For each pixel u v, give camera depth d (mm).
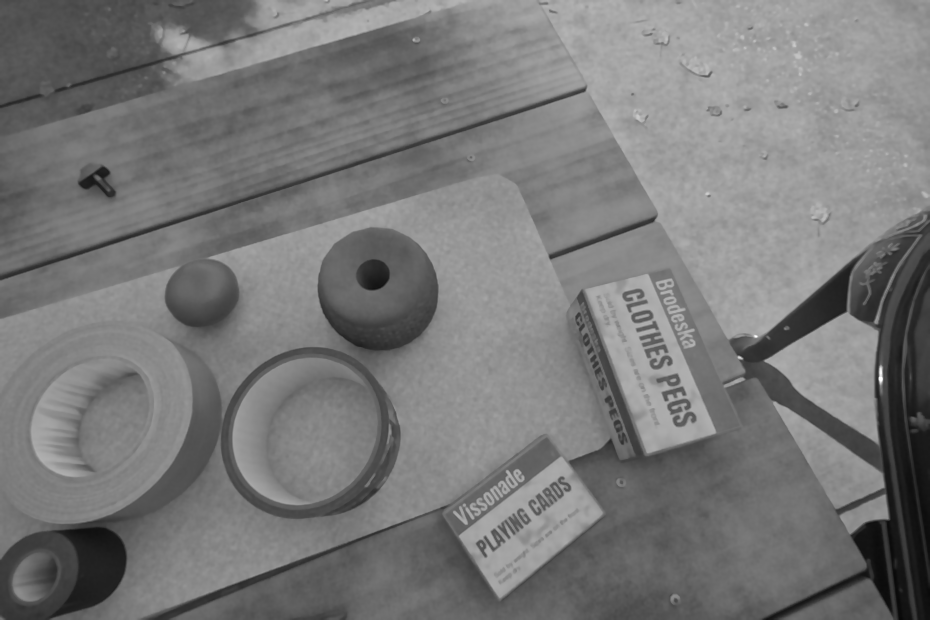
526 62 513
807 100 1489
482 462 383
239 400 339
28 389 356
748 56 1544
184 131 487
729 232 1347
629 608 353
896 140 1442
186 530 368
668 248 444
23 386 357
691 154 1428
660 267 438
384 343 373
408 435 389
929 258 633
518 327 418
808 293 1289
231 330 417
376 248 369
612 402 366
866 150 1431
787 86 1506
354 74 509
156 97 500
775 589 357
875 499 1128
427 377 404
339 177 469
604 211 457
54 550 319
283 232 451
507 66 512
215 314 393
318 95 500
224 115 493
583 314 381
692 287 432
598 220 454
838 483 1139
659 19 1594
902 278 629
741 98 1492
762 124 1461
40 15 1606
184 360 364
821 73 1522
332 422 393
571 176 469
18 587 316
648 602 354
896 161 1419
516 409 396
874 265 686
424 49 519
